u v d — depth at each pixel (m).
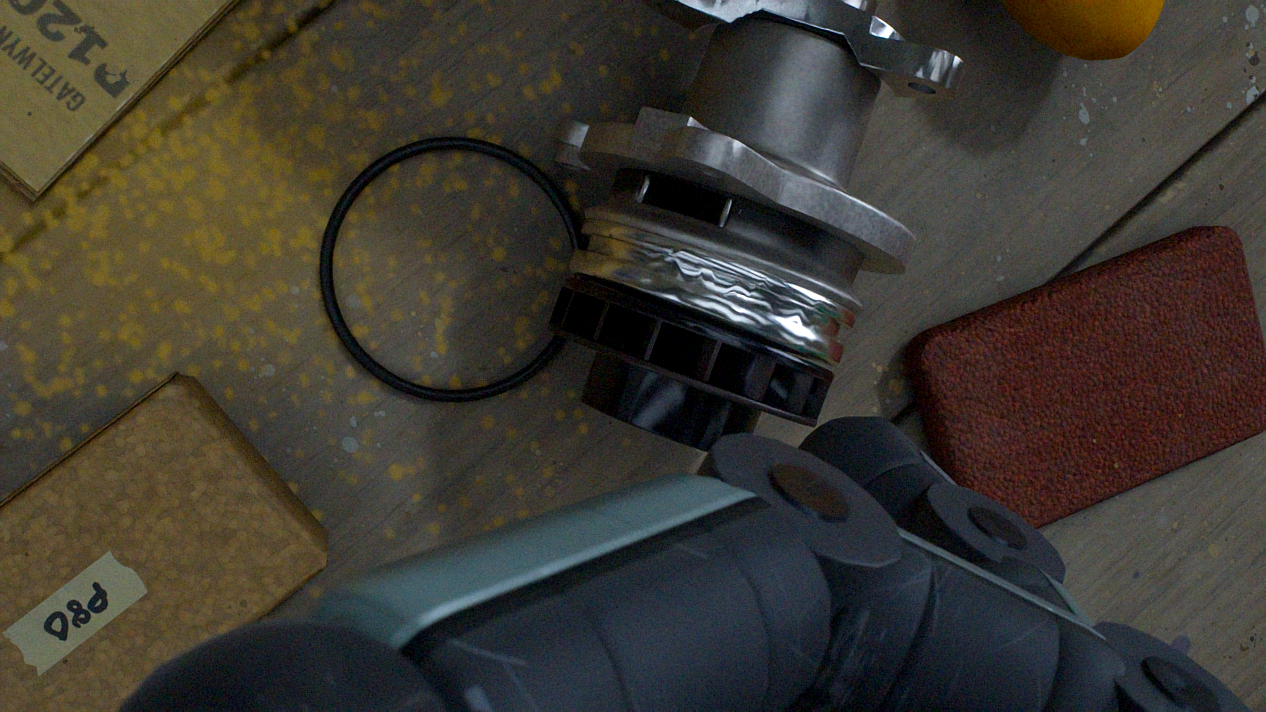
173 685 0.051
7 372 0.300
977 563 0.128
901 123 0.348
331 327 0.318
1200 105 0.370
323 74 0.308
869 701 0.089
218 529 0.291
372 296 0.319
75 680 0.288
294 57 0.307
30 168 0.292
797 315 0.265
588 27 0.324
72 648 0.286
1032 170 0.360
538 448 0.335
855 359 0.354
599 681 0.062
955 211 0.356
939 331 0.346
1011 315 0.345
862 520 0.094
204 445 0.288
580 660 0.062
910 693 0.088
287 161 0.309
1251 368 0.364
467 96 0.319
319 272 0.315
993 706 0.088
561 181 0.327
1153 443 0.359
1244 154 0.376
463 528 0.332
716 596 0.074
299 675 0.052
